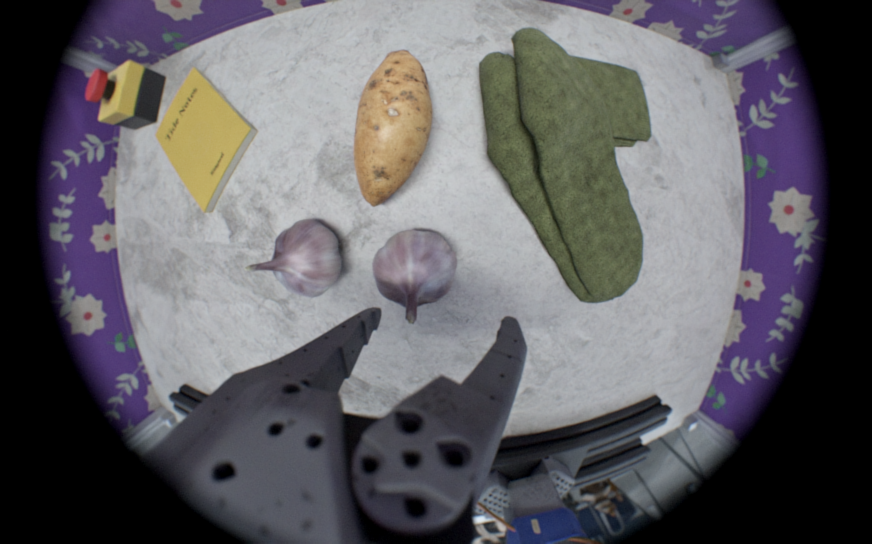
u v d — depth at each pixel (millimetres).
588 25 168
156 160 168
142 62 157
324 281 132
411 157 129
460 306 164
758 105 130
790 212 100
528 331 164
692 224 164
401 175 132
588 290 152
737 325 148
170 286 165
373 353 164
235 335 164
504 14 168
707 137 165
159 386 163
